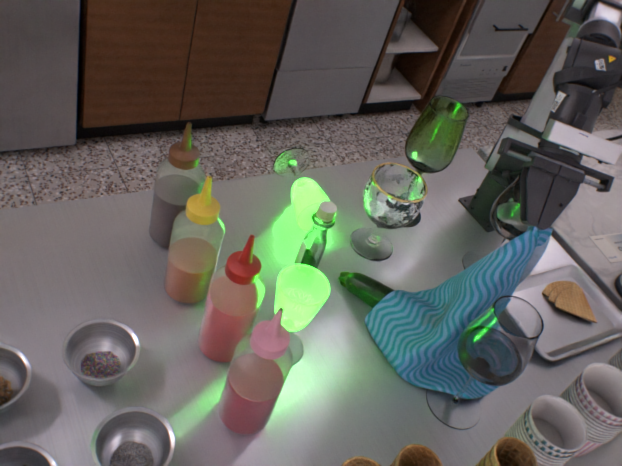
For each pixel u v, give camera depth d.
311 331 0.968
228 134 2.723
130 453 0.769
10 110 2.161
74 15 2.033
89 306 0.898
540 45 3.232
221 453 0.802
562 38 3.274
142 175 2.420
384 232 1.163
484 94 3.335
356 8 2.546
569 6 1.062
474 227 1.241
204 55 2.372
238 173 2.568
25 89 2.133
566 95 0.859
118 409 0.762
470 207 1.269
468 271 0.943
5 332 0.838
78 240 0.972
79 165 2.370
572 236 1.303
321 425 0.864
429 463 0.673
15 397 0.742
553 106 0.874
